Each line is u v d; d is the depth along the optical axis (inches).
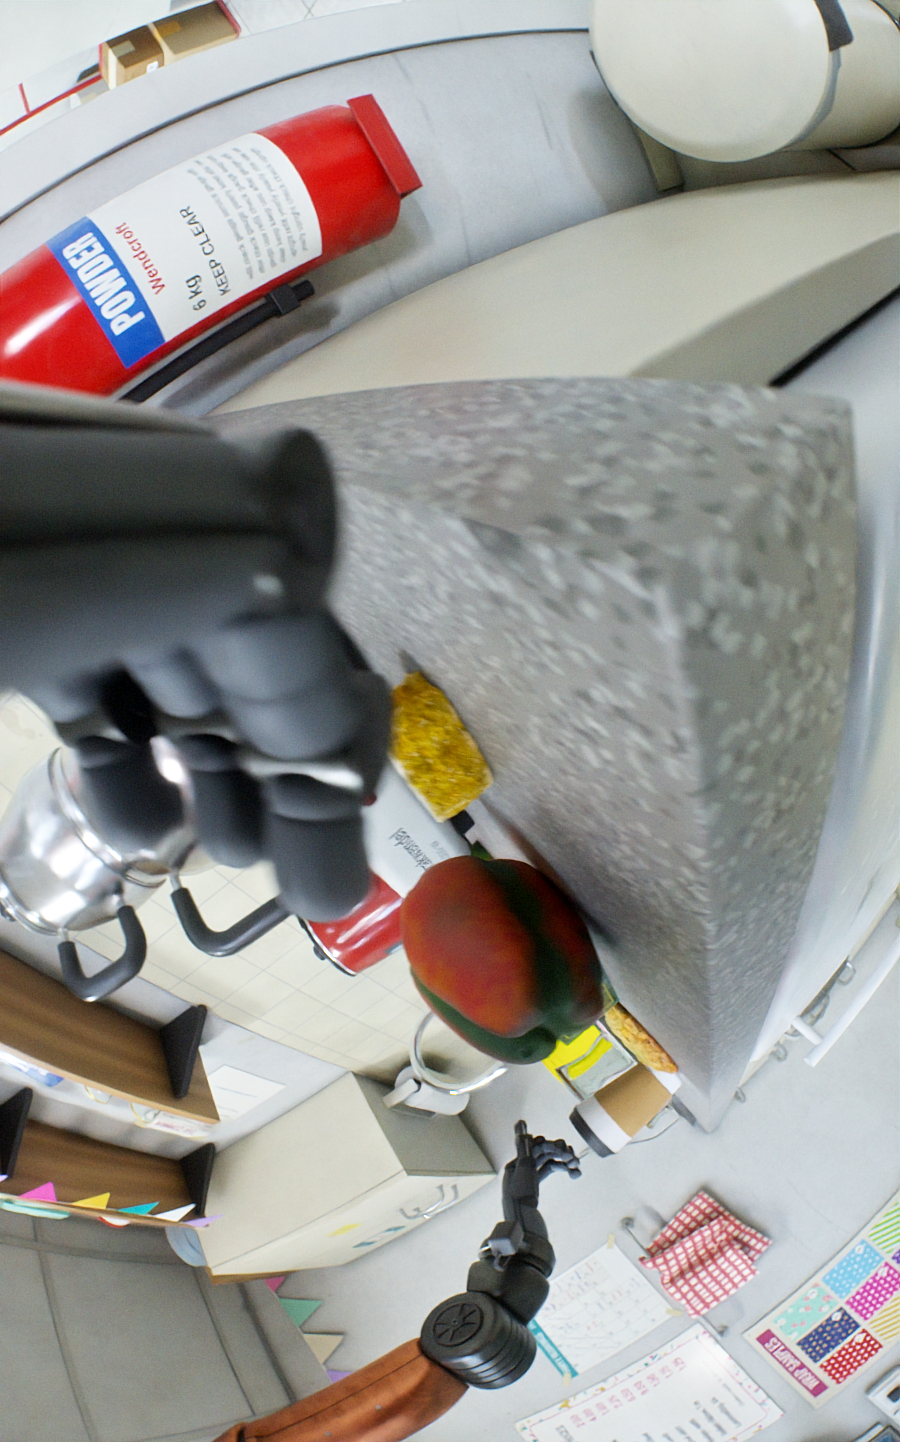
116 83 36.67
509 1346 8.75
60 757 13.66
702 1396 22.12
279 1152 41.67
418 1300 41.67
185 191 11.55
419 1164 39.90
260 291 15.43
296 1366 37.05
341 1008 40.15
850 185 9.46
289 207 13.06
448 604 3.71
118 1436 16.00
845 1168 34.15
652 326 3.66
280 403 9.43
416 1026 40.87
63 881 12.67
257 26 33.21
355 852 2.06
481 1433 26.00
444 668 5.14
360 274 20.59
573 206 22.93
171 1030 32.32
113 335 12.88
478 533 2.55
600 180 22.72
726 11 7.23
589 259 8.47
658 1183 43.10
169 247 12.07
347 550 5.25
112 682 2.29
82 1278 31.96
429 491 2.96
